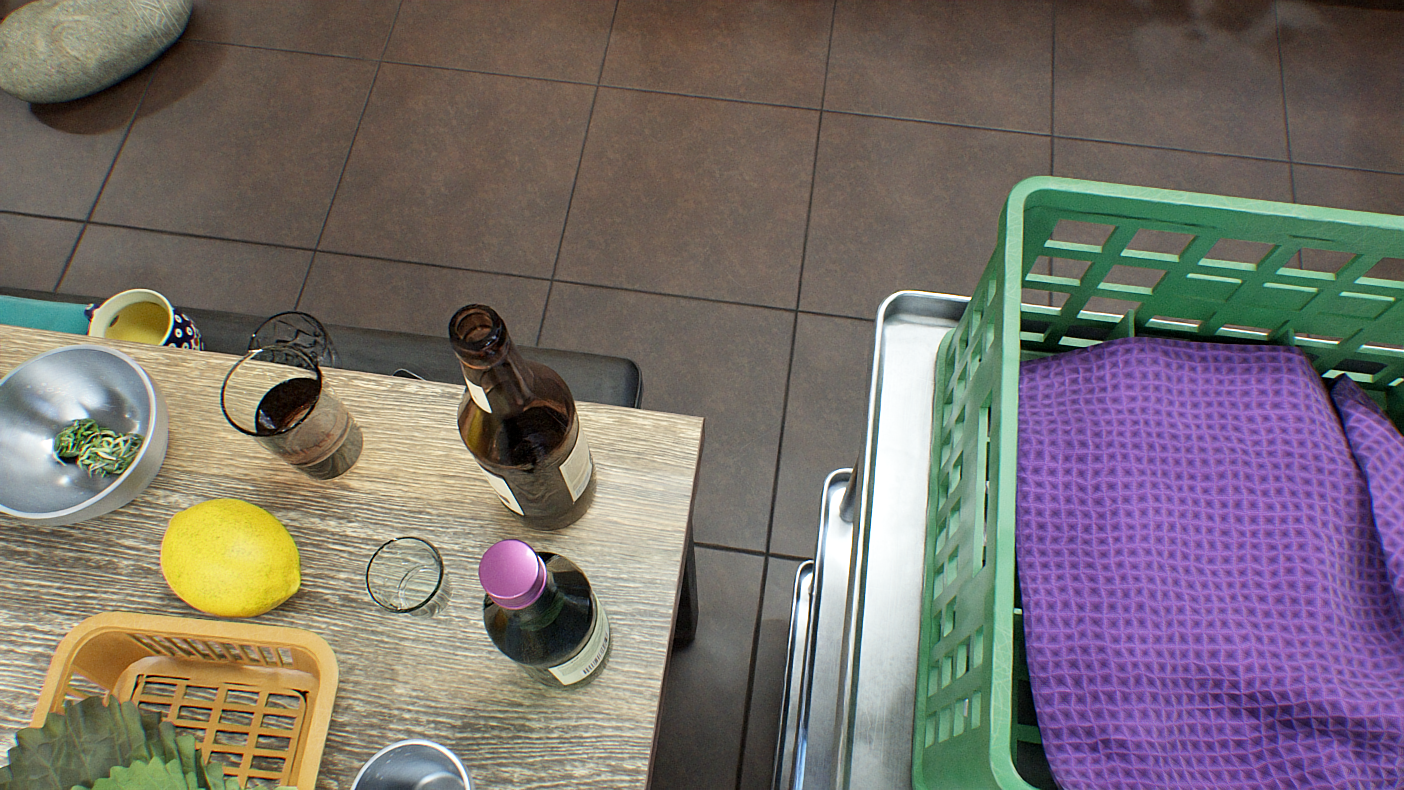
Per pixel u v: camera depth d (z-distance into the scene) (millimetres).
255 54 1833
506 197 1703
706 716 1365
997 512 411
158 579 717
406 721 677
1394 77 1784
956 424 549
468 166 1729
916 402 614
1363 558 511
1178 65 1800
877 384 593
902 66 1806
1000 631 391
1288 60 1801
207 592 652
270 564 664
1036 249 519
